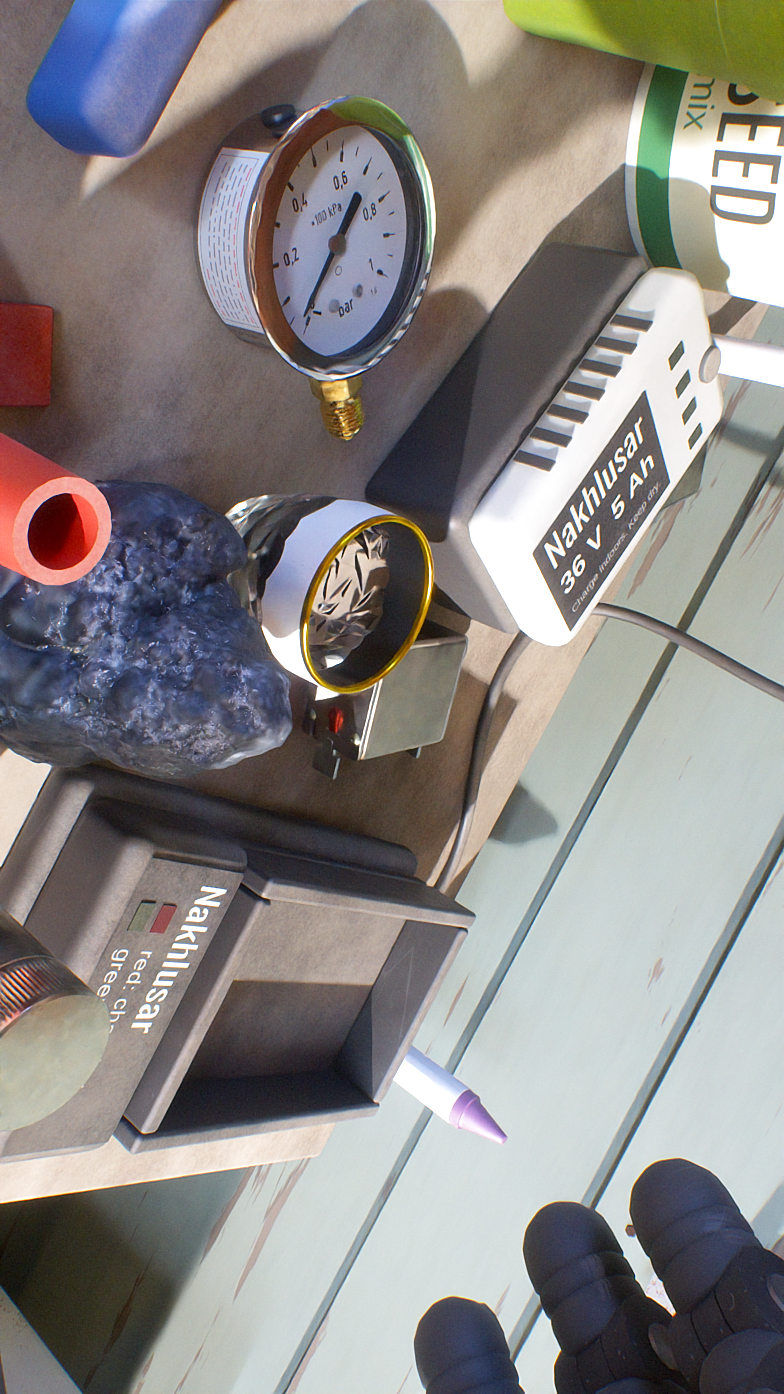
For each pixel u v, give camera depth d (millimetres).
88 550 135
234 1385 545
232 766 369
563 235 394
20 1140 285
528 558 337
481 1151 514
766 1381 91
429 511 344
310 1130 515
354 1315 519
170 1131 328
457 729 474
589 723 555
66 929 282
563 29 315
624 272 360
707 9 270
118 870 279
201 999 317
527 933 541
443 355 369
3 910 235
